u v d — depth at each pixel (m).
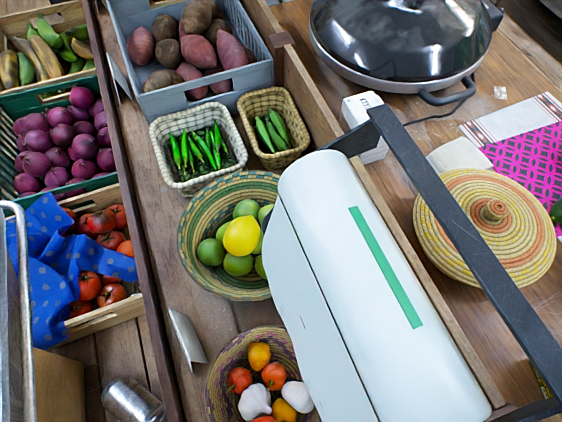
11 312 0.302
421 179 0.350
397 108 0.860
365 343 0.317
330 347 0.371
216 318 0.651
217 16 0.972
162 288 0.678
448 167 0.746
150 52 0.910
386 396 0.300
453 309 0.636
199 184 0.729
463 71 0.816
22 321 0.295
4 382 0.244
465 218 0.329
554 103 0.863
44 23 1.196
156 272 0.693
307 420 0.552
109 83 0.945
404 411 0.289
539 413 0.274
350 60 0.814
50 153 0.993
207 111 0.821
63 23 1.274
